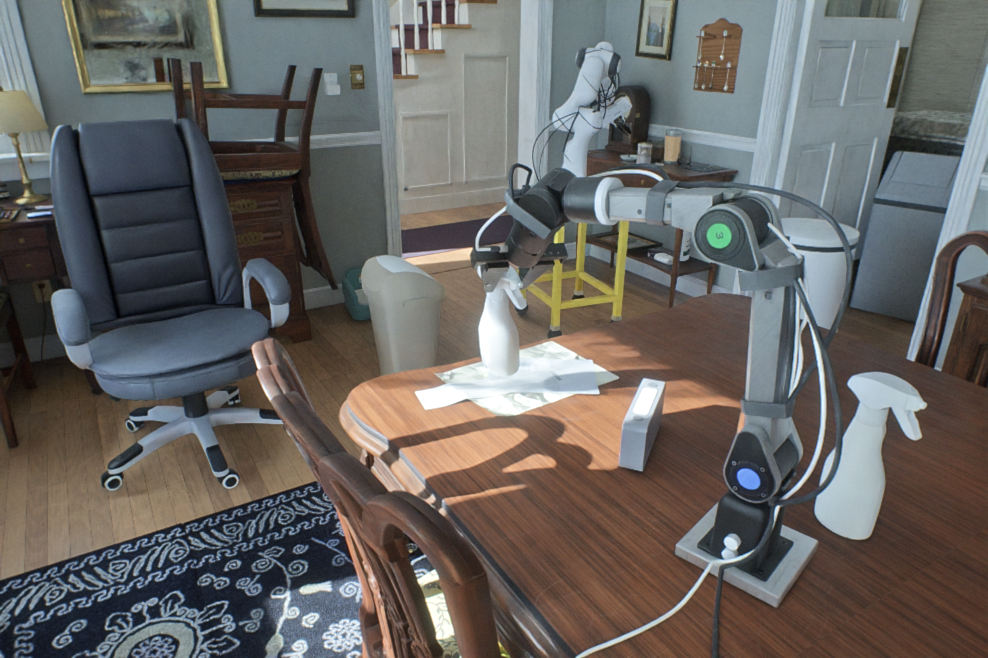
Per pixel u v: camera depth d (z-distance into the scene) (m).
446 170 5.840
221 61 3.102
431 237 5.089
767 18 3.202
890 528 0.914
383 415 1.183
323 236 3.665
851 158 3.590
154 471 2.345
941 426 1.155
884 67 3.466
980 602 0.794
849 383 0.863
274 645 1.669
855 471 0.862
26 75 2.755
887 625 0.762
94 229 2.255
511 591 0.828
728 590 0.810
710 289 3.764
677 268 3.556
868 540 0.892
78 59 2.822
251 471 2.347
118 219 2.285
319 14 3.244
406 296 2.612
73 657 1.635
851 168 3.621
